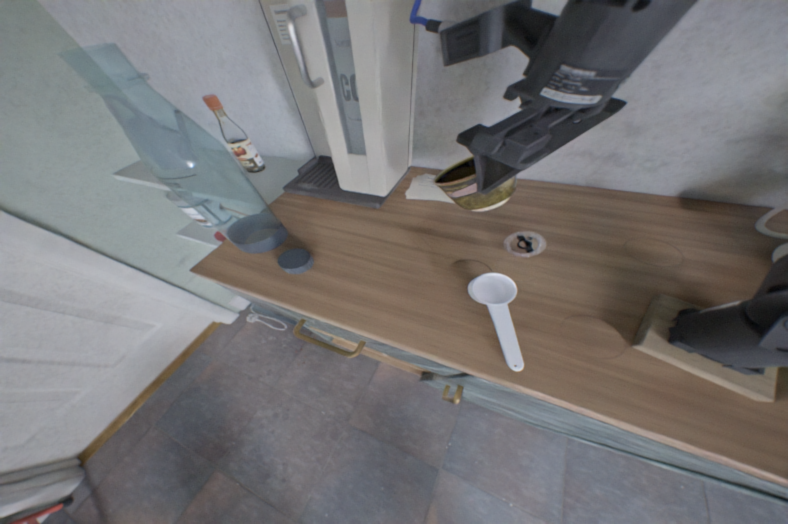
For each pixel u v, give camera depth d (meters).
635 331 0.247
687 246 0.305
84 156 0.592
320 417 0.949
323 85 0.270
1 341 0.650
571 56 0.137
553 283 0.290
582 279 0.290
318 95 0.283
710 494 0.726
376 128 0.294
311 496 0.808
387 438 0.887
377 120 0.284
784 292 0.146
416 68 0.312
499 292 0.282
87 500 0.857
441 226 0.369
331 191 0.426
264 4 0.298
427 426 0.898
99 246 0.684
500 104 0.341
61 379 0.797
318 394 1.001
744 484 0.274
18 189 0.528
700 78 0.256
